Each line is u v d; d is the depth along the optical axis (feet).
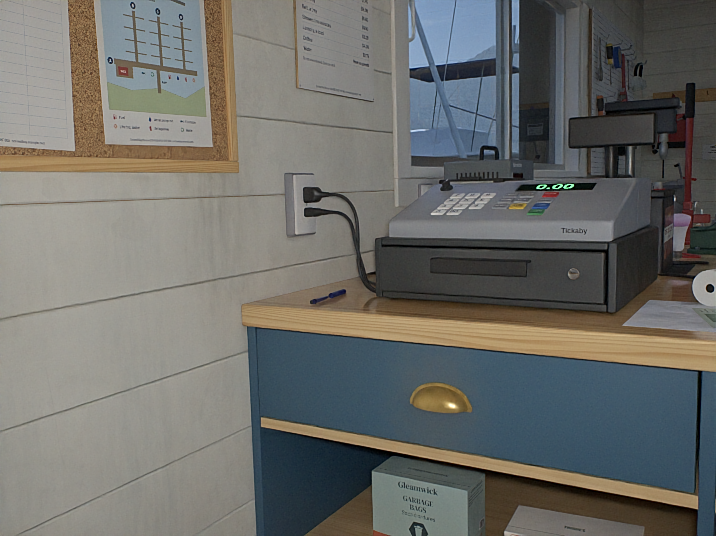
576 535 3.954
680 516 4.766
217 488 4.008
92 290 3.228
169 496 3.689
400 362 3.661
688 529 4.586
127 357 3.417
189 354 3.778
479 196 4.242
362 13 5.141
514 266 3.541
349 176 5.115
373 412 3.781
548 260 3.536
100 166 3.163
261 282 4.285
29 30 2.860
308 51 4.577
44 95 2.928
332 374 3.890
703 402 2.942
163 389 3.626
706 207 15.087
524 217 3.760
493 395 3.418
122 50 3.264
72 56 3.042
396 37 5.574
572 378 3.212
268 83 4.275
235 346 4.099
